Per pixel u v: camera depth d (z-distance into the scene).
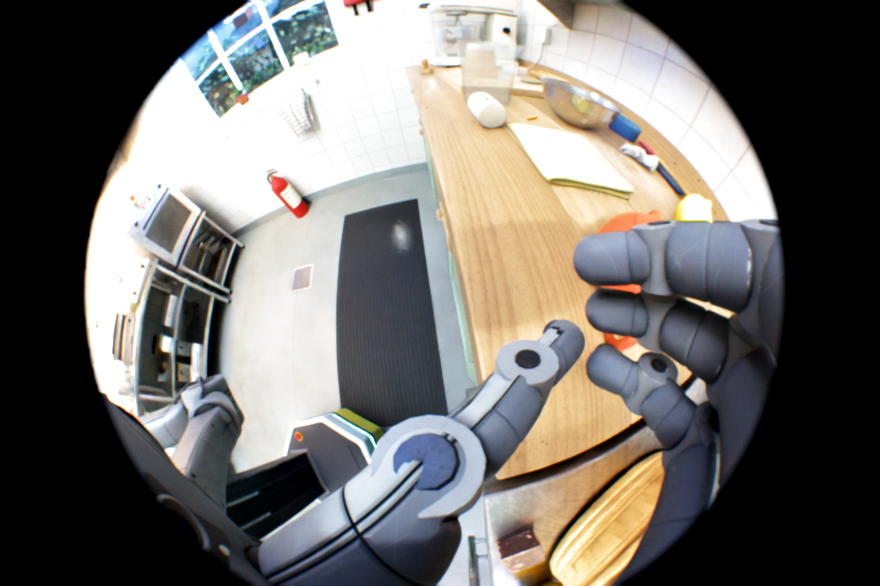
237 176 0.961
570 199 0.173
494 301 0.143
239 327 1.163
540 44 0.327
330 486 0.548
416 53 0.577
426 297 1.101
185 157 0.475
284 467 0.441
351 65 0.573
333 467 0.589
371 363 1.000
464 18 0.346
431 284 1.130
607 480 0.076
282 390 0.970
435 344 1.009
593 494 0.074
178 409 0.096
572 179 0.168
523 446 0.104
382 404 0.918
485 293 0.145
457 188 0.187
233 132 0.591
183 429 0.087
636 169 0.199
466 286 0.149
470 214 0.173
